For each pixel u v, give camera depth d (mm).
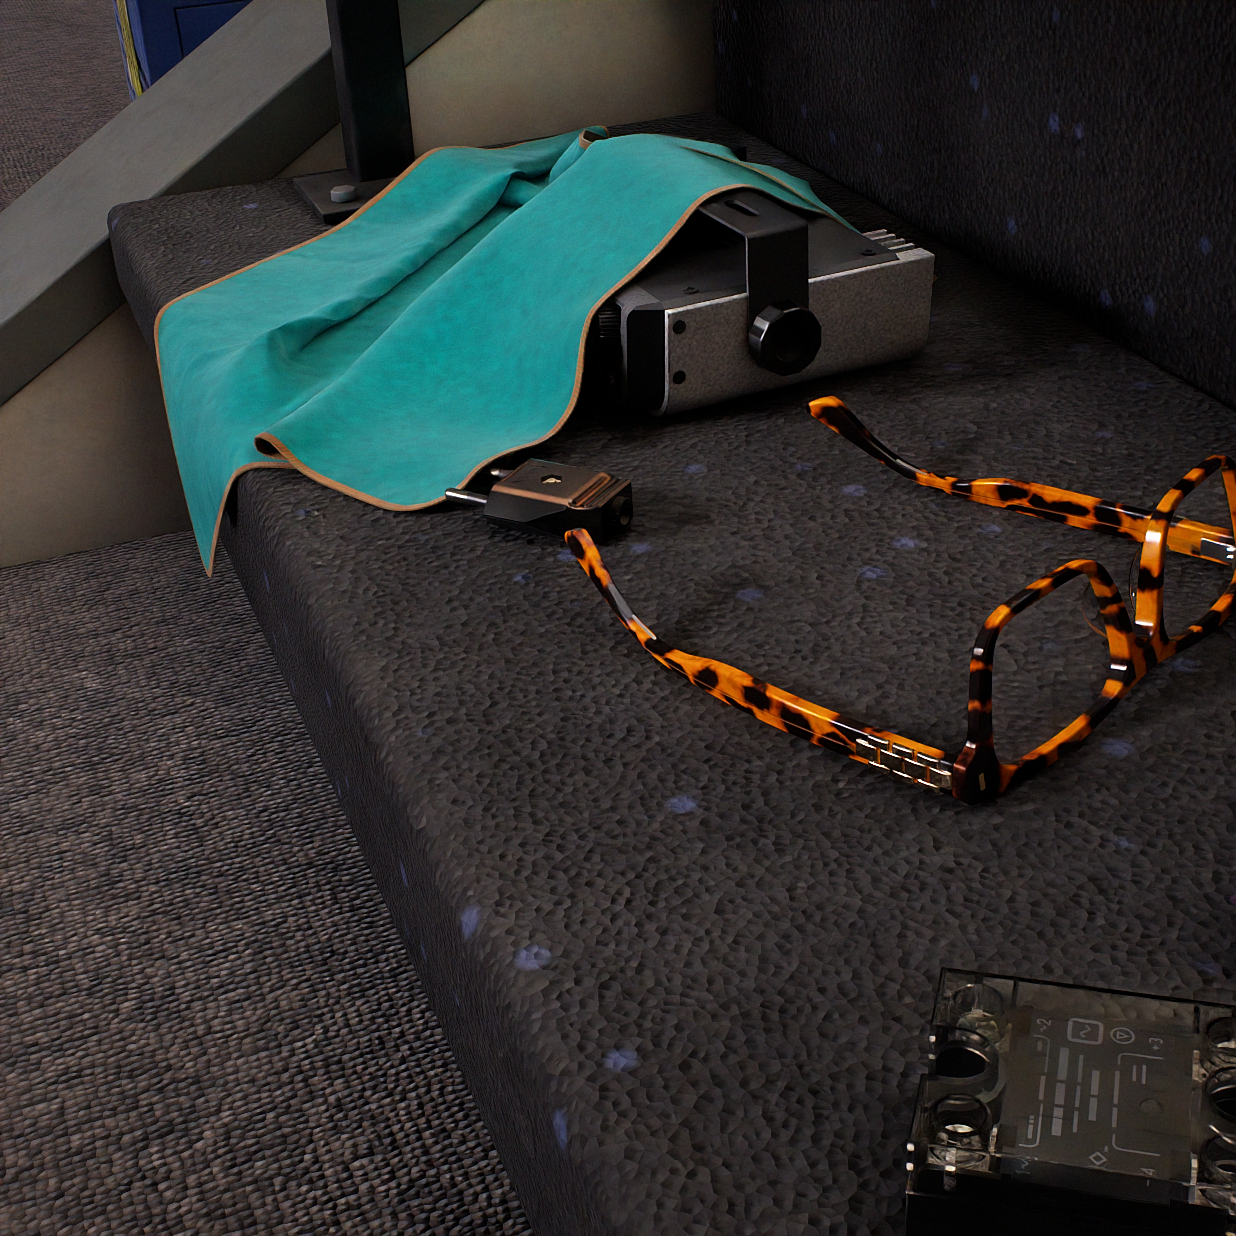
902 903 410
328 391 648
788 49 887
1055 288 717
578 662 505
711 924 408
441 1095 616
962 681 487
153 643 883
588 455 618
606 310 619
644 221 643
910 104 790
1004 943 397
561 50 942
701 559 552
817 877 420
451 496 580
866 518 569
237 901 711
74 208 957
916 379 658
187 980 673
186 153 915
